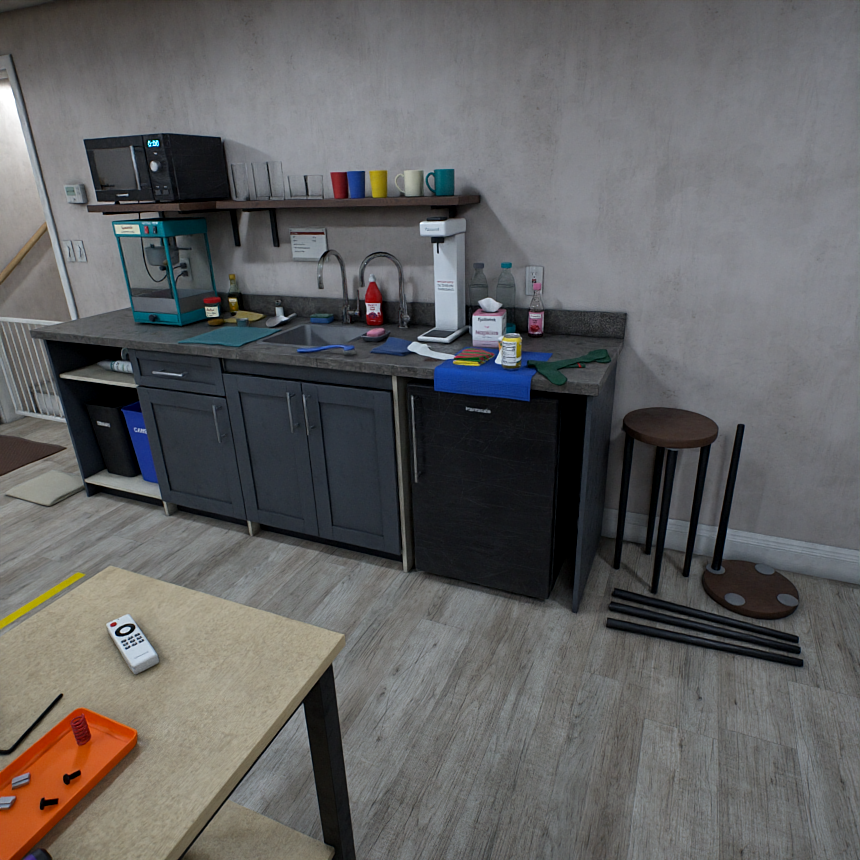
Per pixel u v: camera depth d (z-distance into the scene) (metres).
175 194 2.531
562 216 2.296
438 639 2.124
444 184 2.276
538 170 2.271
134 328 2.796
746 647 2.009
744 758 1.658
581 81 2.109
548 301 2.435
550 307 2.440
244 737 0.895
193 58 2.669
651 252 2.218
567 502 2.366
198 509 2.970
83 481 3.167
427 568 2.413
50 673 1.026
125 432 3.056
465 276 2.535
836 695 1.847
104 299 3.437
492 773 1.637
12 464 3.605
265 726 0.912
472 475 2.168
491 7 2.137
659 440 2.077
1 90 3.982
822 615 2.182
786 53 1.864
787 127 1.929
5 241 4.122
